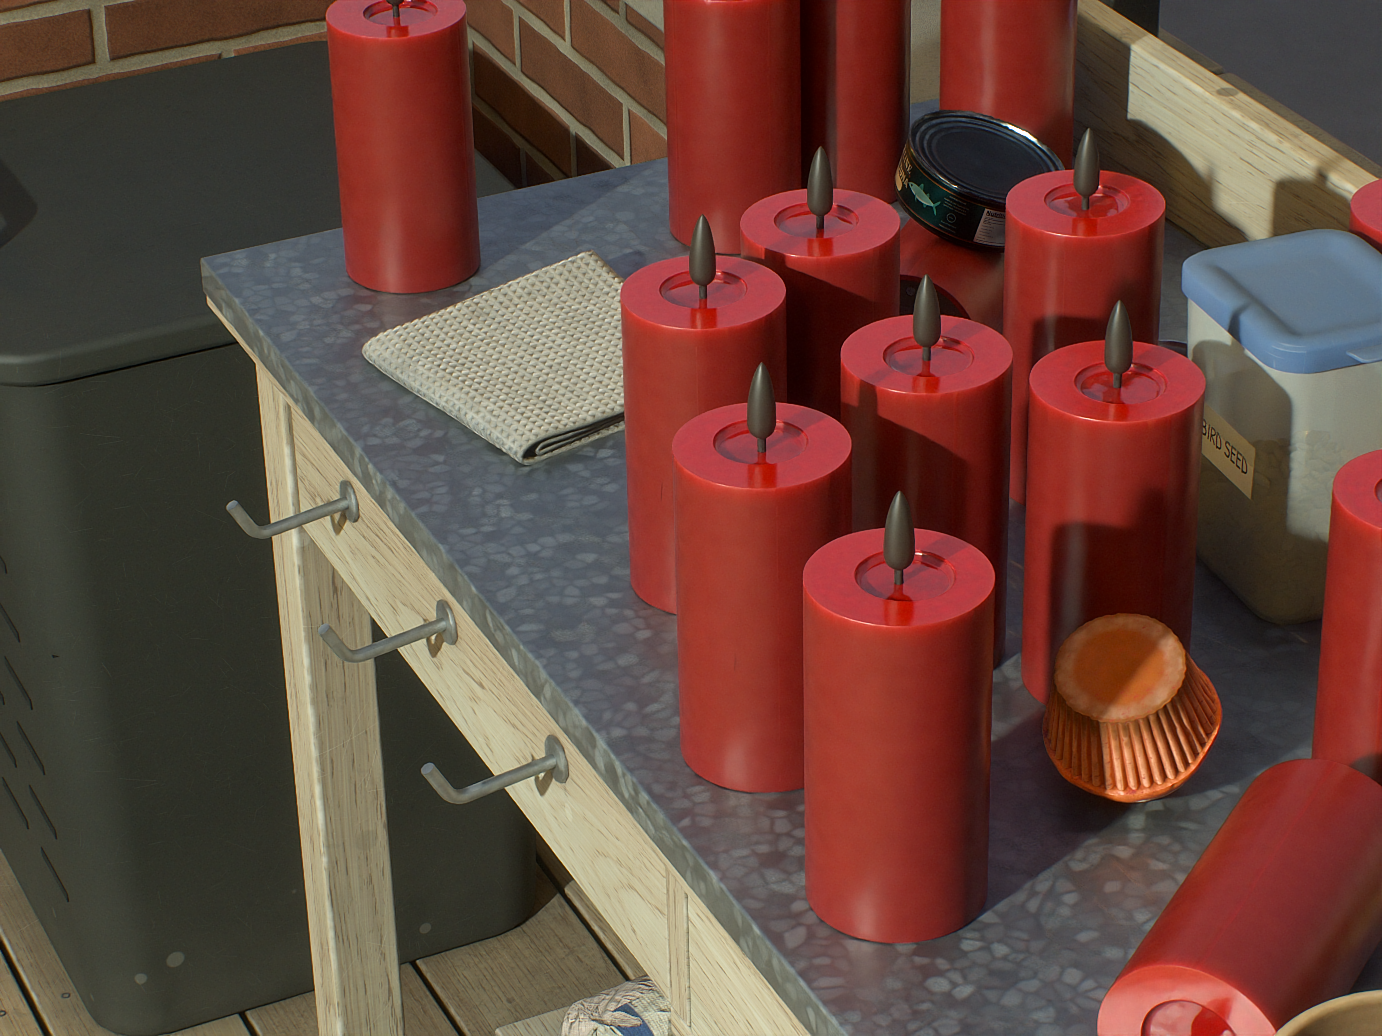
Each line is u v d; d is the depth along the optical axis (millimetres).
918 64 2463
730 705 1504
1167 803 1511
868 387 1526
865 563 1398
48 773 2680
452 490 1757
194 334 2486
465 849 2837
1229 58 4451
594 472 1770
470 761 2795
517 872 2879
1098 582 1531
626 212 2031
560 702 1599
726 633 1487
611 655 1622
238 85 2838
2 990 2855
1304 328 1571
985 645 1381
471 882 2857
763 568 1467
